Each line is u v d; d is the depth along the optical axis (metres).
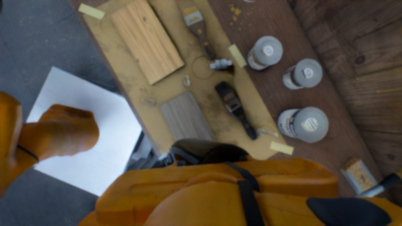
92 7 0.532
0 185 0.346
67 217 1.344
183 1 0.533
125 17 0.519
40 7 1.352
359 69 0.478
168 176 0.167
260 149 0.553
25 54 1.342
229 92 0.536
